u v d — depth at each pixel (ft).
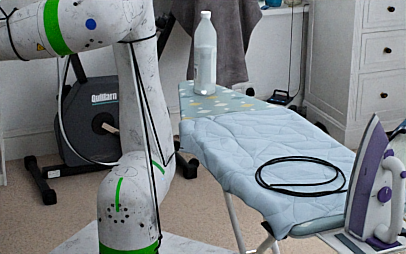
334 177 7.145
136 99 5.704
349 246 6.222
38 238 11.871
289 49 15.968
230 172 7.255
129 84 6.118
